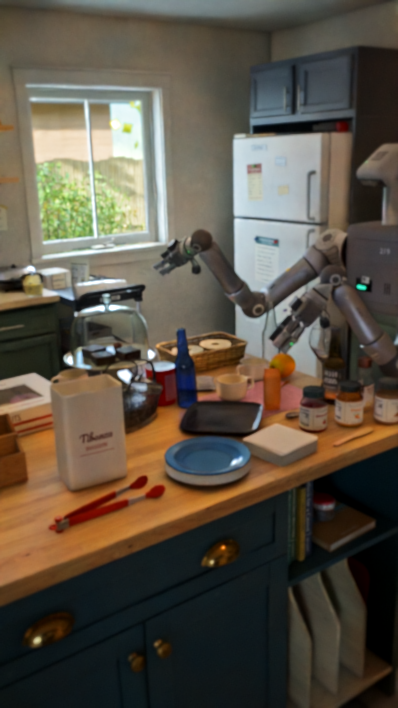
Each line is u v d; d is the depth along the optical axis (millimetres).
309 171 3537
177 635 1422
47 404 1744
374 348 1851
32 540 1247
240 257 4228
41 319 3571
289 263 3861
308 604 1900
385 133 3673
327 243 2196
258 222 4019
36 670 1221
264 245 4013
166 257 2223
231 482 1443
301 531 1673
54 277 3935
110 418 1427
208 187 4718
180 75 4394
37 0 3581
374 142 3639
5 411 1691
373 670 1969
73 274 3919
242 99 4719
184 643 1440
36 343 3585
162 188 4514
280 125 4323
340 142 3559
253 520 1468
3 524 1306
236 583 1481
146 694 1396
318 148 3507
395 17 3882
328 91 3618
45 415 1747
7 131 3832
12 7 3700
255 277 4141
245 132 4797
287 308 3950
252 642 1570
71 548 1218
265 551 1514
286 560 1563
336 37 4263
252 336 4280
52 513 1340
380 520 1870
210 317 4986
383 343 1846
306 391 1663
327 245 2194
